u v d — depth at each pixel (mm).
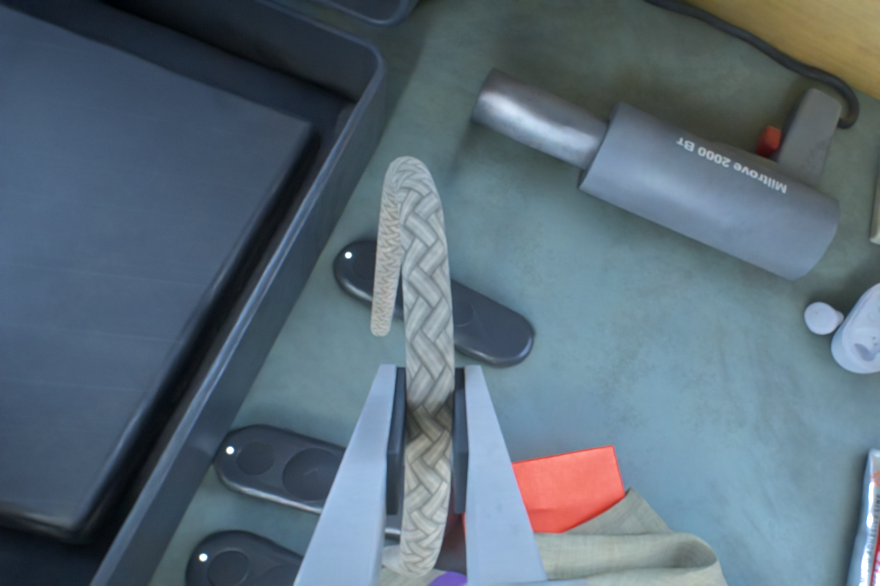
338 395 398
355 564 91
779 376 486
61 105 351
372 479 108
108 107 358
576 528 375
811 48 576
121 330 323
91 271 328
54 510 291
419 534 155
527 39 518
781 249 463
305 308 409
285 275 355
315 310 410
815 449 476
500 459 117
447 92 483
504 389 427
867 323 490
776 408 477
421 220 145
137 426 313
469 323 421
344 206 425
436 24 499
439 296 139
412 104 472
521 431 422
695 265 496
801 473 467
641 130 439
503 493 108
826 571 449
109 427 308
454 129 475
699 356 473
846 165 569
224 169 364
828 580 448
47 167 339
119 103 360
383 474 113
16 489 290
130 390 315
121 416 311
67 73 358
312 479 368
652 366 461
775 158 504
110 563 280
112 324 323
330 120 430
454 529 393
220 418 345
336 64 413
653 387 456
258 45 416
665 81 543
